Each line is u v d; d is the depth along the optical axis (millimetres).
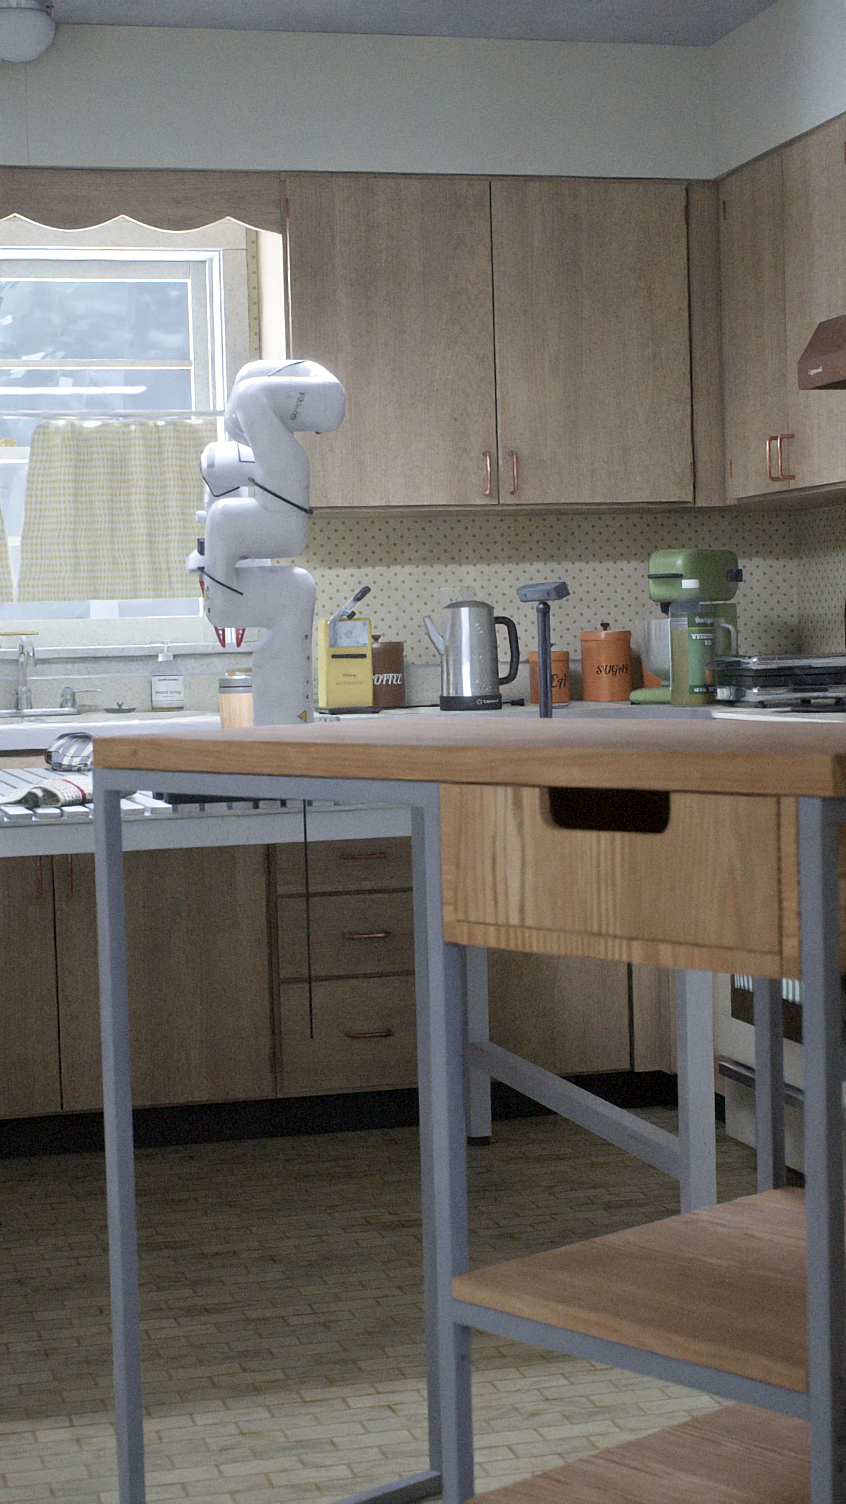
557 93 5557
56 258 5730
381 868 5244
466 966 5124
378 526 5837
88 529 5677
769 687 5035
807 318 5179
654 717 5307
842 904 2016
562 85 5559
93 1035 5092
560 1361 3612
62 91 5273
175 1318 3900
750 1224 2483
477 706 5410
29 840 3630
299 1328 3824
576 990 5359
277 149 5399
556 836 2175
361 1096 5342
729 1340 2082
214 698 5734
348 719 5184
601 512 5892
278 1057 5214
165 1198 4744
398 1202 4657
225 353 5709
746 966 2020
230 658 5746
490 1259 4213
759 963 2010
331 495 5468
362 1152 5117
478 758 2249
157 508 5716
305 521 3746
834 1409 1984
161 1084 5133
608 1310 2185
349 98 5435
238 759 2517
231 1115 5270
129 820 3661
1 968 5038
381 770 2351
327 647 5430
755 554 6086
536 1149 5097
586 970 5363
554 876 2179
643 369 5642
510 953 5317
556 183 5570
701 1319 2148
